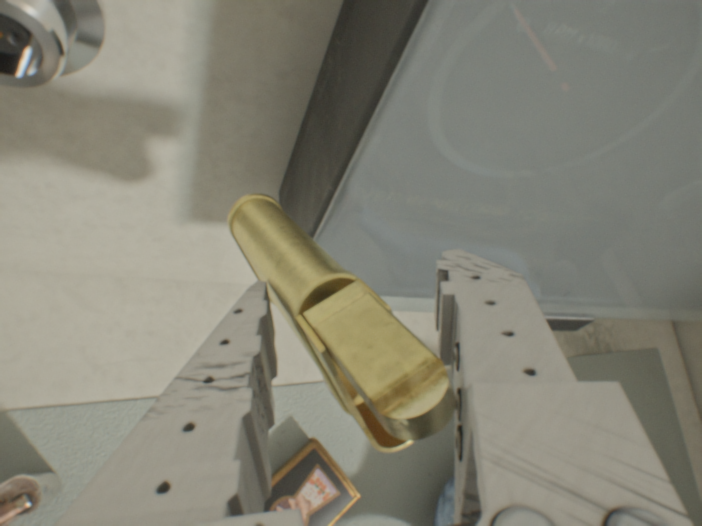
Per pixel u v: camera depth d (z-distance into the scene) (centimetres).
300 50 15.7
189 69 15.8
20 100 16.0
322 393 28.0
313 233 15.9
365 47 12.0
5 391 22.8
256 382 8.5
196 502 5.9
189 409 7.3
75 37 13.8
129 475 6.3
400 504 27.6
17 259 23.8
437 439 29.6
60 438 22.9
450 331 10.0
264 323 9.6
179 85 16.3
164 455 6.6
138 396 24.8
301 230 11.3
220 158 19.5
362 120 12.0
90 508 5.9
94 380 24.3
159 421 7.2
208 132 18.3
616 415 5.4
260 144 19.1
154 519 5.7
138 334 25.7
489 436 5.3
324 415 27.7
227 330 9.1
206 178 20.4
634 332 38.3
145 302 26.3
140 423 7.1
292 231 11.0
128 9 13.9
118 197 20.8
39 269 24.8
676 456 35.8
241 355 8.4
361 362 7.1
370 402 6.5
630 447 5.0
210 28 14.7
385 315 7.7
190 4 14.0
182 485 6.1
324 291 8.9
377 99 11.4
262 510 8.0
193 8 14.1
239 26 14.7
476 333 8.3
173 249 24.7
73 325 24.8
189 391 7.7
